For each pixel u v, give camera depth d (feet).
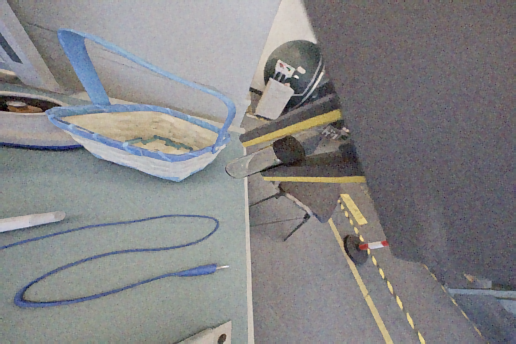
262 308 2.139
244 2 1.071
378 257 3.955
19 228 0.501
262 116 8.089
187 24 1.095
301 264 2.888
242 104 1.773
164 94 1.466
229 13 1.100
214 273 0.639
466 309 3.964
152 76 1.315
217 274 0.641
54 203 0.584
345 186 6.295
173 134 1.018
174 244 0.654
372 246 3.415
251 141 0.221
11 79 0.905
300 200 2.416
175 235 0.680
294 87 7.674
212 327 0.524
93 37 0.507
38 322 0.398
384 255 4.119
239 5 1.077
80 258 0.510
